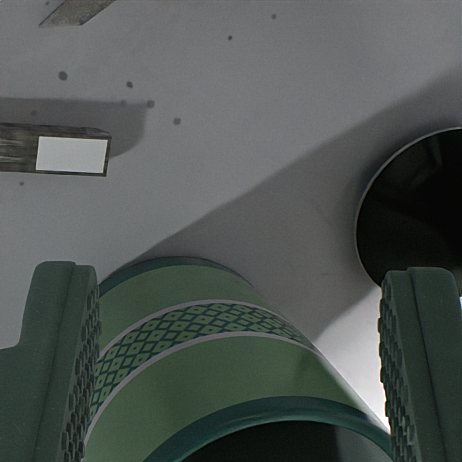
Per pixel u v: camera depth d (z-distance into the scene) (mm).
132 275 380
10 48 352
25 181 371
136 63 360
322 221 395
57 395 176
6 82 356
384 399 431
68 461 173
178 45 360
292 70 370
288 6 360
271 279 401
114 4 351
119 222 383
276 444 388
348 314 413
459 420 163
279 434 389
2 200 373
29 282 387
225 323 335
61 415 172
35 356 182
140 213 382
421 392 169
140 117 368
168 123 370
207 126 373
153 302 357
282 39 365
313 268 402
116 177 376
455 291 188
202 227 388
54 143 357
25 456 164
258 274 400
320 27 365
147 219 384
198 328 333
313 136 381
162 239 388
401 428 177
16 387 177
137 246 388
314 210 393
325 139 382
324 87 374
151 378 321
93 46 356
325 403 296
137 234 386
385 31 369
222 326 333
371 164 389
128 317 356
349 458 348
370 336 418
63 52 355
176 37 359
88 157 361
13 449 166
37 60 355
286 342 330
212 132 374
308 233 396
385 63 374
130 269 385
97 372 347
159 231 386
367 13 366
